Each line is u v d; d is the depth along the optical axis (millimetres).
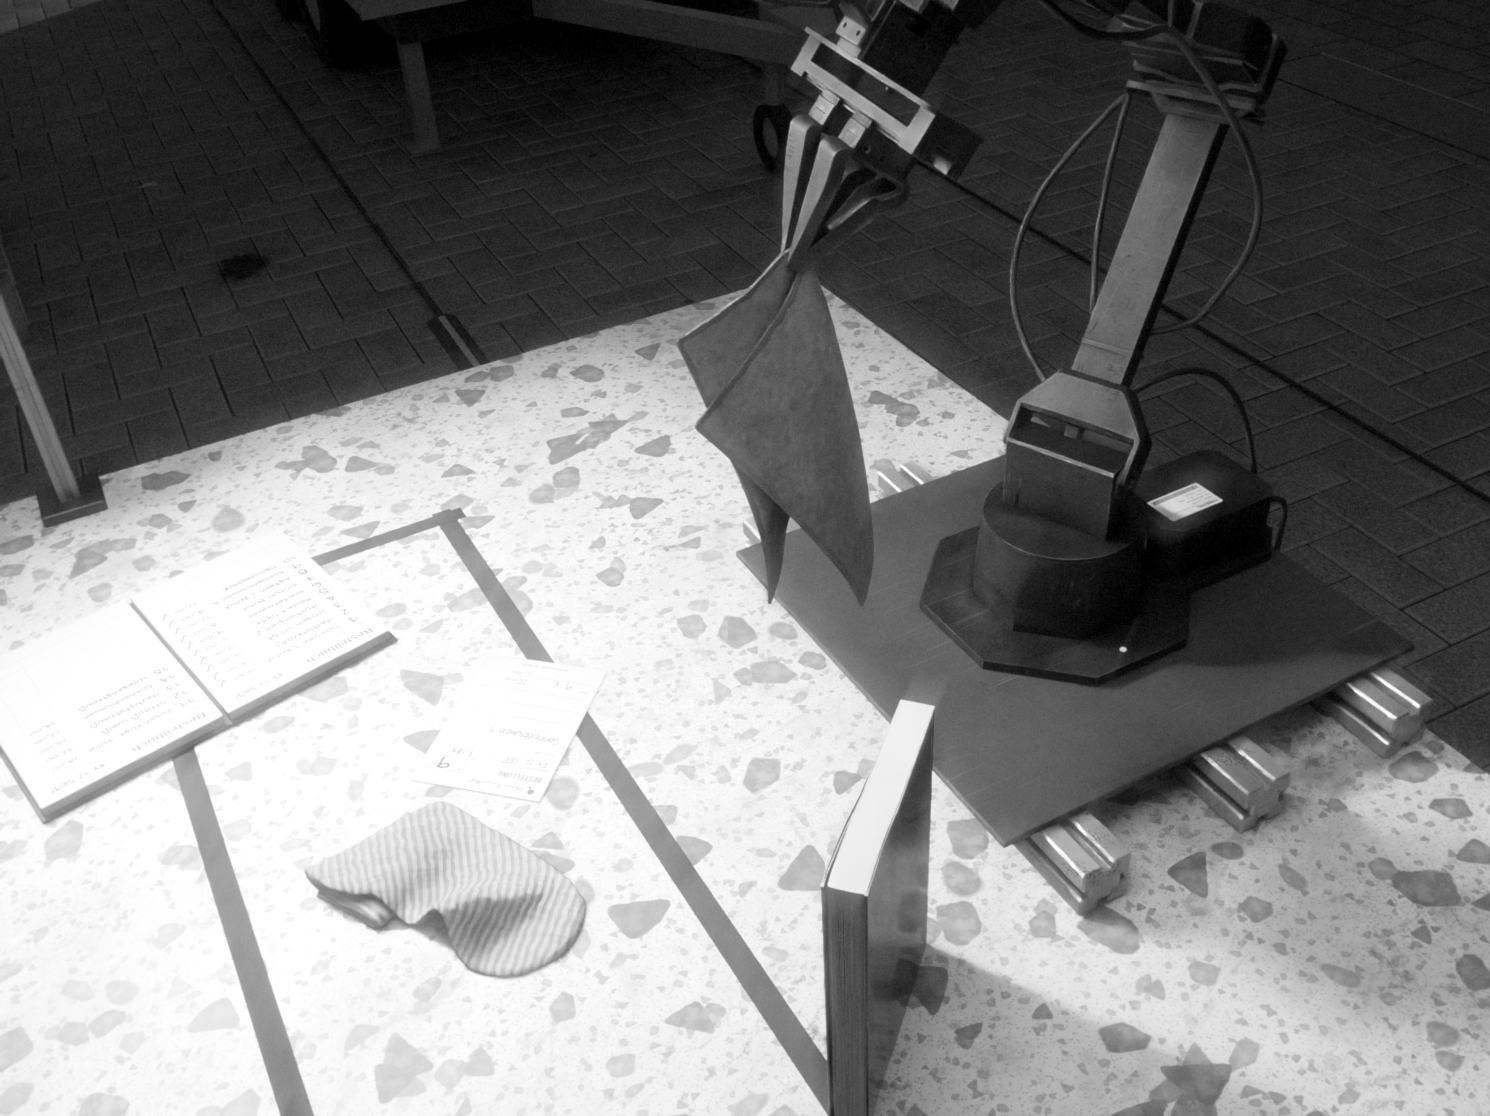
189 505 1390
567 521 1333
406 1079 865
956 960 914
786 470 841
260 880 999
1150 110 4355
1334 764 1033
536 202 4040
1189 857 971
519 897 955
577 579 1261
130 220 4099
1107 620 1076
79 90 5107
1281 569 1144
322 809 1051
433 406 1519
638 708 1122
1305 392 2983
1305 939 912
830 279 3532
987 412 1449
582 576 1264
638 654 1174
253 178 4306
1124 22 923
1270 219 3690
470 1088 858
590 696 1134
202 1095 863
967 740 1008
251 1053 885
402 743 1104
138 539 1348
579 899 965
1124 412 1022
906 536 1207
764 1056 865
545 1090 854
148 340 3473
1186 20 903
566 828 1024
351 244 3869
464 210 4012
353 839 1026
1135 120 4295
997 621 1097
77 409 3215
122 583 1292
